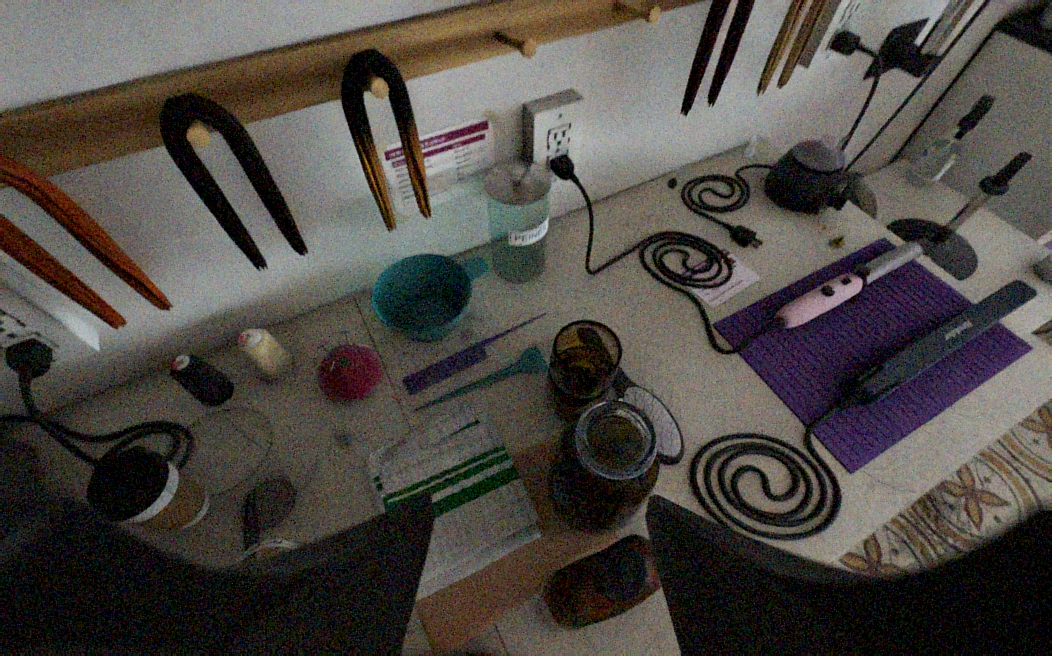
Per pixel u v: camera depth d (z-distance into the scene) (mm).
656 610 459
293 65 415
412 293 659
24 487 496
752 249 729
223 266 549
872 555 1219
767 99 817
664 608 460
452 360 612
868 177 1105
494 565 481
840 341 629
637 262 713
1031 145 1033
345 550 86
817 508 509
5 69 343
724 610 89
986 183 832
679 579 114
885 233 748
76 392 580
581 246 732
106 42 359
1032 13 1005
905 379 556
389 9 434
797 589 66
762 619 74
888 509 512
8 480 481
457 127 560
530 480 529
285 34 410
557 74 574
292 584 69
